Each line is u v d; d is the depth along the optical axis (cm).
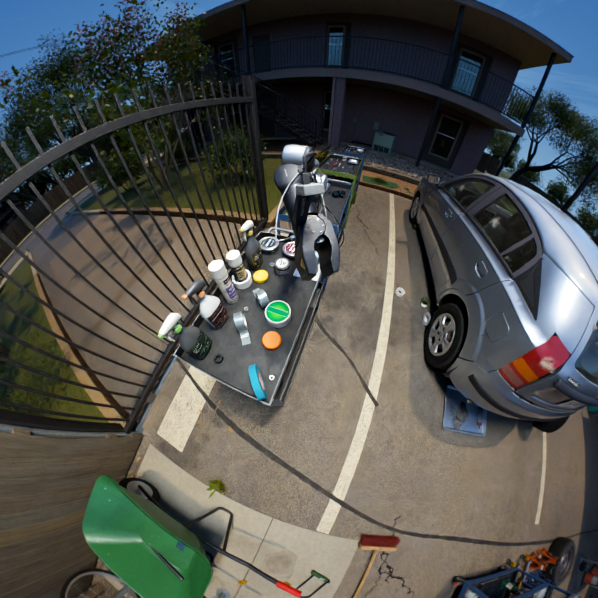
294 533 72.7
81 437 55.0
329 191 151.6
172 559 37.8
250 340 72.9
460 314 104.9
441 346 121.8
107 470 65.4
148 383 116.3
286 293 85.9
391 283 192.8
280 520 78.9
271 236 106.6
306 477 97.6
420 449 101.3
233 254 73.5
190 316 151.6
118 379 87.7
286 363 63.2
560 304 35.3
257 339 73.2
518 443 80.5
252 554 61.4
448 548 46.3
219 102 85.9
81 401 60.2
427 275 201.2
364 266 207.1
